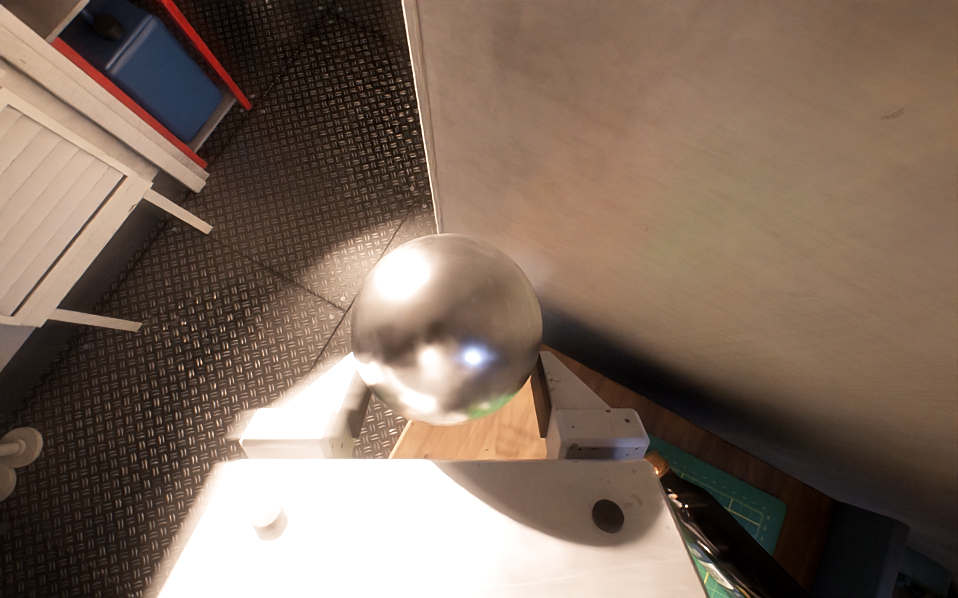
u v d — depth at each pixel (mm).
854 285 165
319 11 1470
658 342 352
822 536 353
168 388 1181
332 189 1325
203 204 1303
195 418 1166
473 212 296
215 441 1154
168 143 1139
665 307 278
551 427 106
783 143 124
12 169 744
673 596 65
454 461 87
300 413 101
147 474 1132
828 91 105
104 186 902
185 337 1213
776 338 239
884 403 244
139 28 1005
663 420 371
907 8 83
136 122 1033
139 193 976
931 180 112
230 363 1201
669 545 72
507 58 148
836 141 115
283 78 1408
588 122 157
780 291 194
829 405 289
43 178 789
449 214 325
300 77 1410
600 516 75
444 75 175
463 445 362
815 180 130
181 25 1044
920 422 243
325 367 1205
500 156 210
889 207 126
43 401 1165
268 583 67
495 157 214
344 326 1232
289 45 1437
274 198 1314
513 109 172
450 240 100
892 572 303
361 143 1363
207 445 1151
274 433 96
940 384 197
